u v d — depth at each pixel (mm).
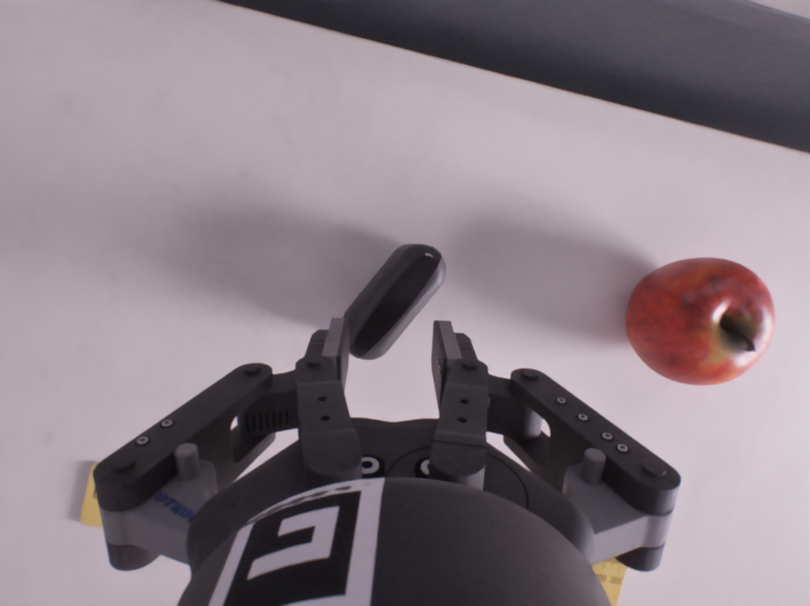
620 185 290
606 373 300
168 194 262
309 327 277
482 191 281
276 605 58
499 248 285
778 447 317
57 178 256
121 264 263
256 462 280
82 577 274
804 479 322
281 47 263
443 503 72
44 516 269
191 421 130
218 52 259
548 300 291
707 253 300
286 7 363
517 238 286
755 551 322
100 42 252
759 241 304
